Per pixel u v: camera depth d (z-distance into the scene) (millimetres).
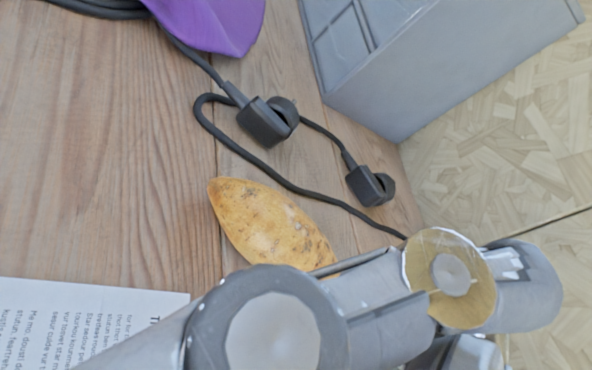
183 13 293
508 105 456
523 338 390
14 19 227
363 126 503
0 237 171
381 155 499
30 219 182
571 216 386
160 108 269
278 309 53
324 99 446
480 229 444
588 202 378
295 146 366
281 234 227
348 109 467
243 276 54
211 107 308
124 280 197
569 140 403
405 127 519
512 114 450
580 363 355
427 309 63
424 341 63
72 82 232
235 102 306
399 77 434
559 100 419
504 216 429
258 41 412
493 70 452
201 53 332
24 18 231
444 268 67
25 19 231
